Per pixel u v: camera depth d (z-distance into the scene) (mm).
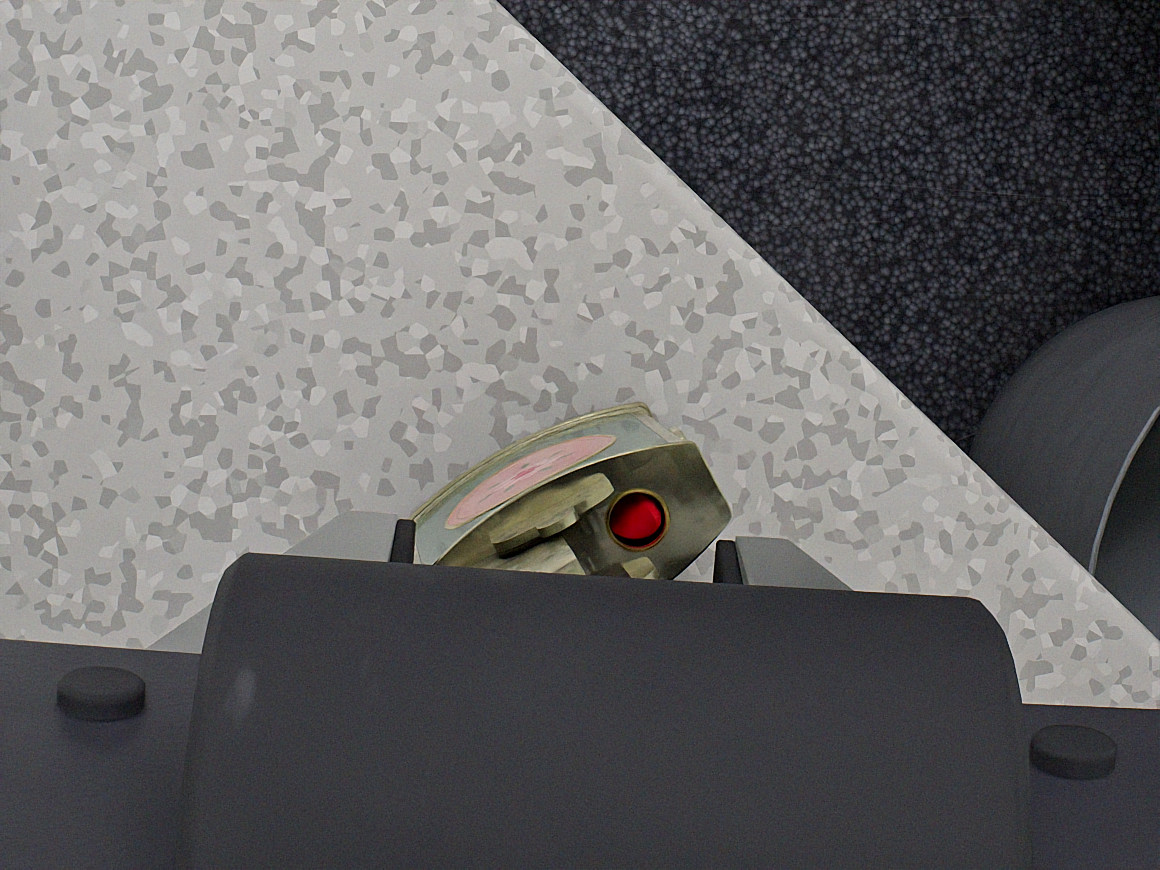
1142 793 180
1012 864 148
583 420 318
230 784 147
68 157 315
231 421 315
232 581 160
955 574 324
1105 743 184
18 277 313
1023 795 151
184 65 317
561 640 157
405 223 319
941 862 148
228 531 314
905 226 1225
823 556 322
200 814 146
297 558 165
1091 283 1234
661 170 324
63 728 177
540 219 321
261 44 318
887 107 1228
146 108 316
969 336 1226
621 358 321
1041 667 325
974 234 1229
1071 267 1234
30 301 313
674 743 151
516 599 161
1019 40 1238
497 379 319
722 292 323
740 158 1218
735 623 160
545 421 319
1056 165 1236
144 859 158
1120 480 924
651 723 152
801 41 1225
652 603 161
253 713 150
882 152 1226
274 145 318
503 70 322
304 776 148
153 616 312
